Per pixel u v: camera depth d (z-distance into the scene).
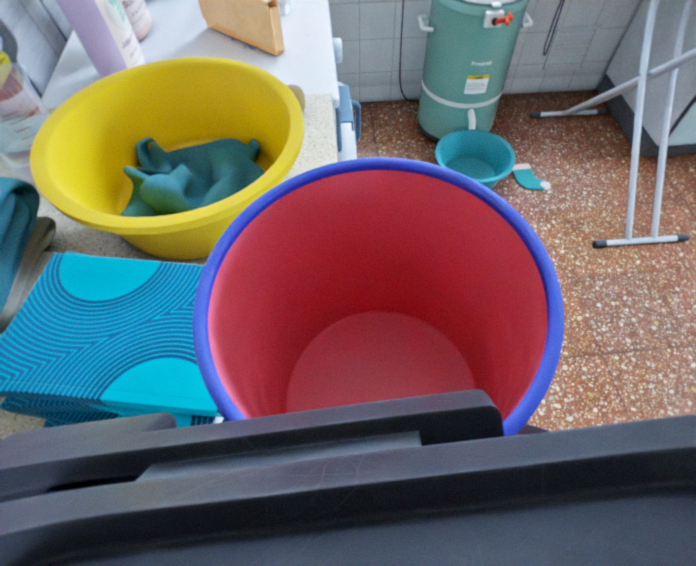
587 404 1.346
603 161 1.944
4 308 0.464
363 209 0.147
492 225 0.127
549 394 1.363
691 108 1.685
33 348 0.351
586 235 1.712
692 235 1.716
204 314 0.108
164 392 0.332
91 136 0.554
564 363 1.419
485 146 1.898
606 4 1.901
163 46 0.862
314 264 0.164
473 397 0.067
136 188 0.580
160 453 0.066
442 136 1.932
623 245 1.686
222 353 0.116
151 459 0.066
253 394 0.139
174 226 0.432
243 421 0.071
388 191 0.140
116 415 0.384
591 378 1.392
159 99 0.601
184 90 0.604
